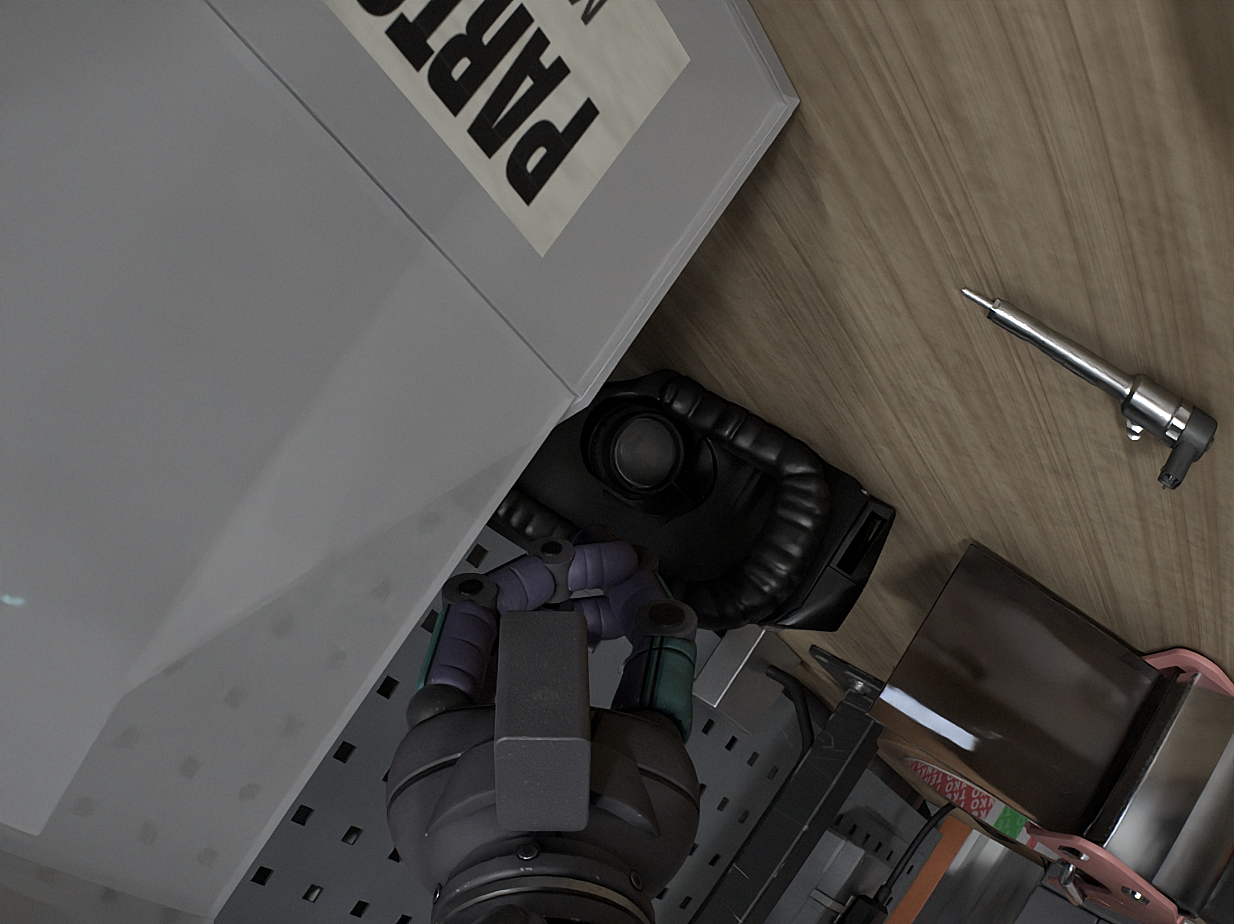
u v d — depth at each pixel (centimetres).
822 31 16.5
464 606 24.9
